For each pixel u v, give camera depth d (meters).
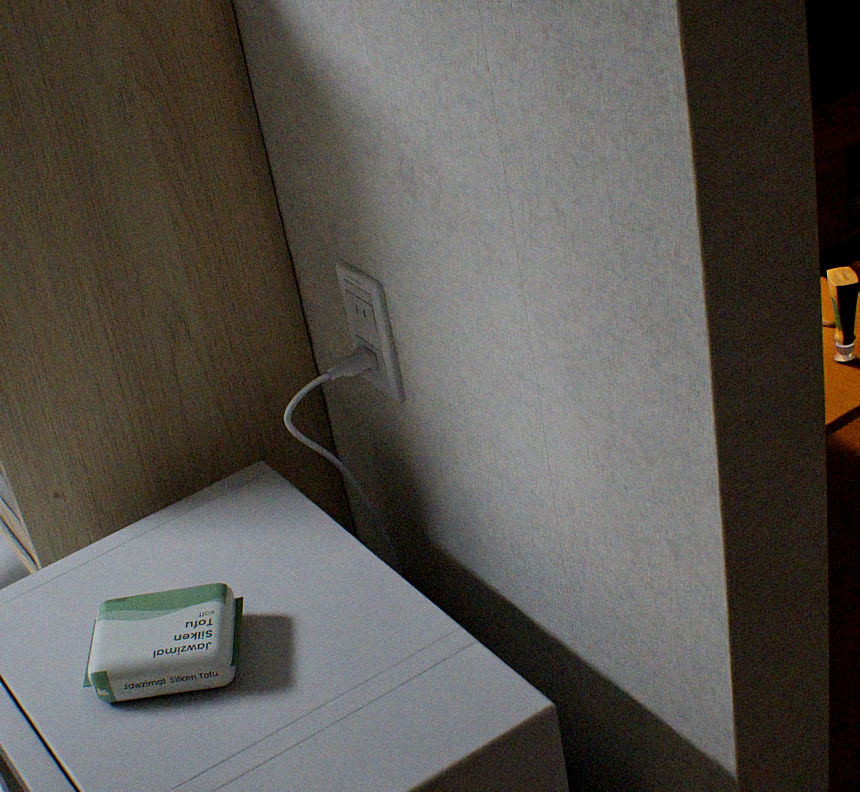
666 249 0.945
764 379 0.993
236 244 1.419
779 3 0.877
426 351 1.298
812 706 1.177
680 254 0.935
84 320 1.358
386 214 1.251
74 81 1.268
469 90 1.059
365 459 1.521
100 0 1.253
